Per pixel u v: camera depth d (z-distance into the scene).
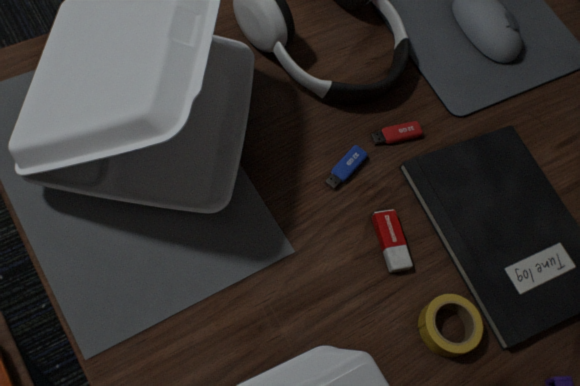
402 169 0.661
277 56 0.671
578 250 0.640
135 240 0.577
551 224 0.649
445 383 0.566
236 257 0.586
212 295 0.566
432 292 0.605
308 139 0.660
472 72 0.737
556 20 0.804
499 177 0.665
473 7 0.746
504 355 0.588
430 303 0.578
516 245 0.631
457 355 0.572
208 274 0.574
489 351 0.587
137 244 0.575
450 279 0.614
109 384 0.517
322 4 0.751
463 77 0.731
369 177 0.652
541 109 0.735
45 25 1.570
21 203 0.574
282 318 0.568
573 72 0.772
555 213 0.656
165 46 0.483
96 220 0.579
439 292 0.606
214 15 0.506
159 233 0.584
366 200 0.639
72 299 0.543
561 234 0.646
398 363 0.567
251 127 0.655
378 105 0.696
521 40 0.750
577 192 0.689
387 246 0.606
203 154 0.627
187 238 0.586
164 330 0.545
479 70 0.741
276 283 0.582
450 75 0.729
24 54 0.649
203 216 0.599
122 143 0.480
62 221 0.573
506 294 0.604
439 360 0.575
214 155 0.628
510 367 0.583
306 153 0.652
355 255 0.609
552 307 0.606
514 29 0.736
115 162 0.584
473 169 0.664
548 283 0.617
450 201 0.641
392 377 0.560
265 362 0.547
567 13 0.820
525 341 0.598
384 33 0.747
